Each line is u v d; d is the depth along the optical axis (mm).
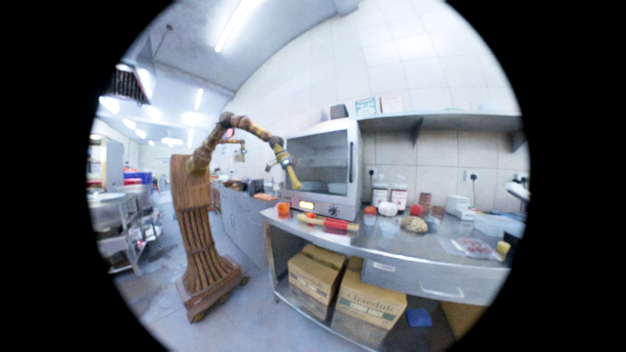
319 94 975
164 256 702
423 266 180
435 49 368
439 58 374
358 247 287
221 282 584
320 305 509
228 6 519
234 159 2108
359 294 404
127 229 379
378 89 680
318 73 961
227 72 1593
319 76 958
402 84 574
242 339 318
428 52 405
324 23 843
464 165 403
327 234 371
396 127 593
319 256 748
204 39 816
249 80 1857
